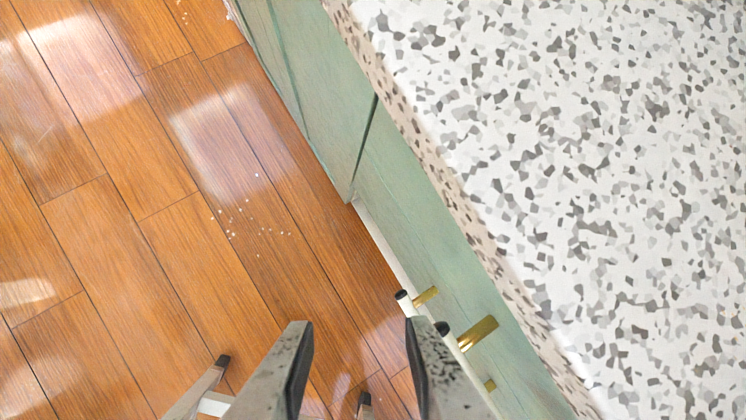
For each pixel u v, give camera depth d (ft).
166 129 3.019
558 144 0.404
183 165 2.998
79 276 2.749
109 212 2.851
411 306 1.086
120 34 3.075
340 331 3.005
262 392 0.244
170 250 2.883
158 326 2.786
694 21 0.466
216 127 3.091
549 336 0.389
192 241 2.920
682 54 0.454
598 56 0.432
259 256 2.989
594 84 0.425
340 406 2.917
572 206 0.395
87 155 2.888
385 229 1.463
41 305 2.679
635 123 0.426
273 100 3.210
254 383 0.255
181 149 3.015
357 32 0.417
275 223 3.051
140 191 2.912
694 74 0.453
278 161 3.135
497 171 0.387
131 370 2.712
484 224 0.386
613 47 0.438
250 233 3.005
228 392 2.798
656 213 0.412
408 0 0.400
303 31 0.935
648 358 0.383
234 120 3.125
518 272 0.378
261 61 2.729
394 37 0.390
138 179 2.924
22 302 2.662
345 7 0.408
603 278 0.388
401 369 3.041
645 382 0.378
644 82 0.438
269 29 1.366
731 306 0.410
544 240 0.383
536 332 0.418
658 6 0.460
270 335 2.910
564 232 0.389
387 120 0.637
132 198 2.895
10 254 2.695
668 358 0.387
